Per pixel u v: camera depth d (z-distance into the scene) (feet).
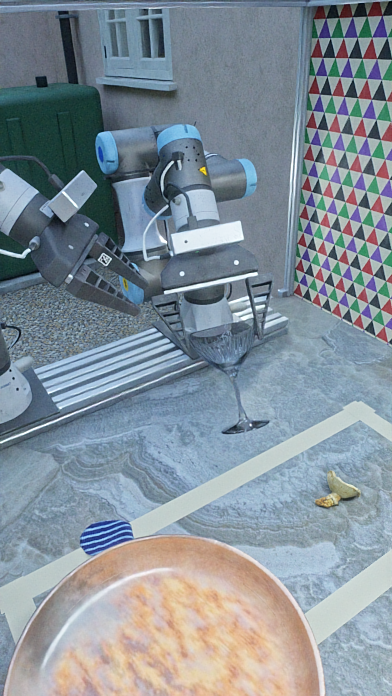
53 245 1.721
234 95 7.251
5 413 2.803
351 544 2.240
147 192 2.469
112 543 2.255
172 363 3.298
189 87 8.126
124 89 10.030
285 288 4.334
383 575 2.103
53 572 2.178
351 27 3.006
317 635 1.903
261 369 3.426
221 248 2.153
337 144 3.408
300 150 3.691
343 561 2.169
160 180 2.202
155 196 2.407
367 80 3.040
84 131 9.751
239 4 2.904
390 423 2.911
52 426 2.978
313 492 2.504
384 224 3.299
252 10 6.380
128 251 3.063
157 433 2.921
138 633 1.685
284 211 7.178
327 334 3.779
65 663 1.608
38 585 2.127
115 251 2.116
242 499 2.485
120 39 9.668
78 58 11.414
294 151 3.697
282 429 2.908
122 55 9.830
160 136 2.186
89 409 3.077
